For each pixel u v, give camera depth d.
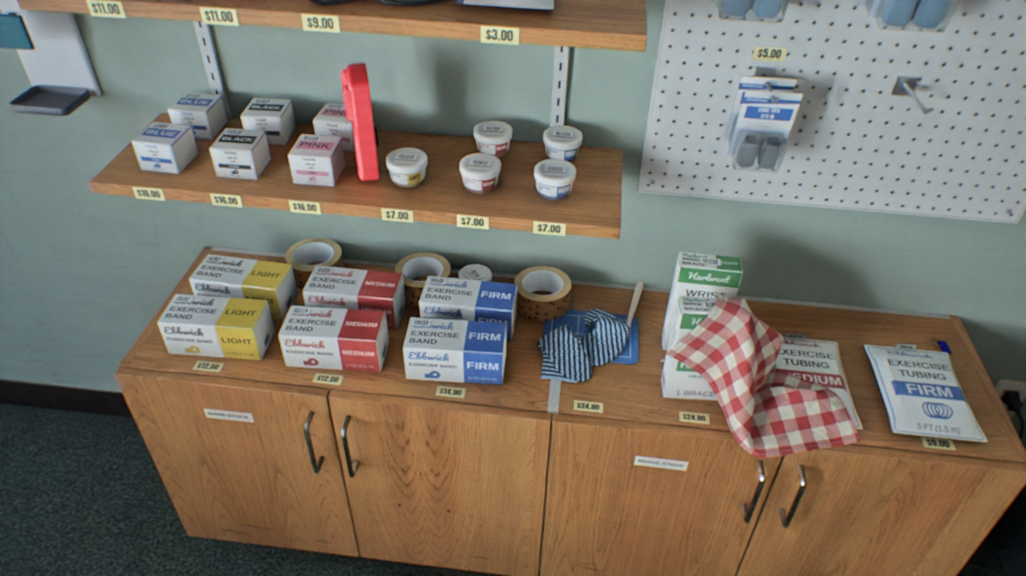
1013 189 1.296
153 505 1.841
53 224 1.640
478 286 1.418
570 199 1.213
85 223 1.627
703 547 1.458
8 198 1.609
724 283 1.291
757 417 1.278
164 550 1.750
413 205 1.190
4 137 1.508
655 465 1.317
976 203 1.321
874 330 1.463
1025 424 1.670
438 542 1.562
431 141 1.347
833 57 1.190
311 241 1.561
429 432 1.335
